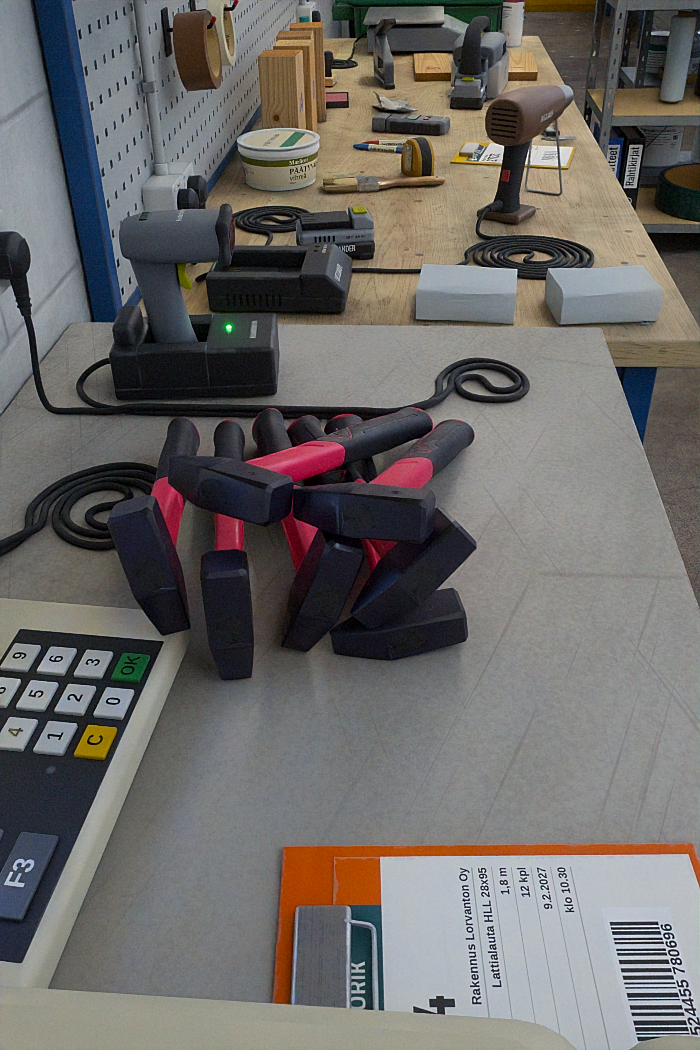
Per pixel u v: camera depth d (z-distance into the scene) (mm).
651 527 794
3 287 887
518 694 641
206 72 1438
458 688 647
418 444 786
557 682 650
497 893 515
